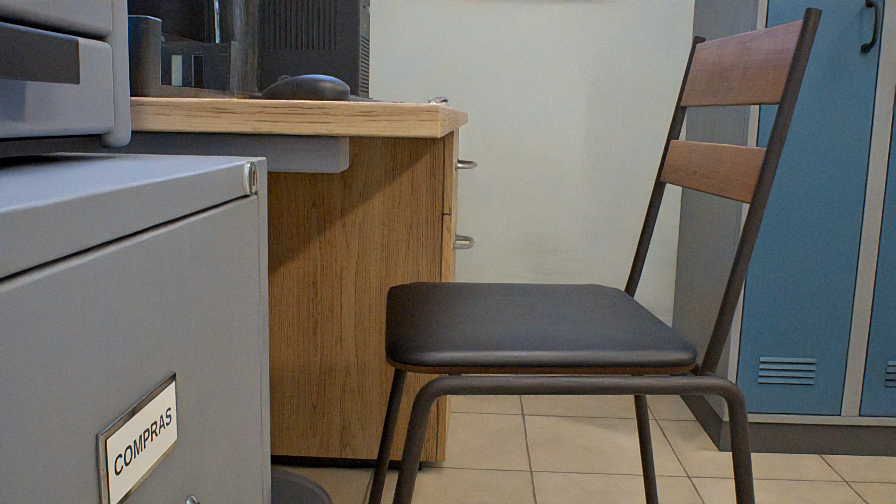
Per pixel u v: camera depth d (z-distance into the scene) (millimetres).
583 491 1621
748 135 1695
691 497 1604
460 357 910
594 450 1825
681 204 2233
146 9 1303
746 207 1720
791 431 1817
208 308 453
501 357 913
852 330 1753
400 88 2241
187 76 894
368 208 1593
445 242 1599
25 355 266
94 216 313
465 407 2078
